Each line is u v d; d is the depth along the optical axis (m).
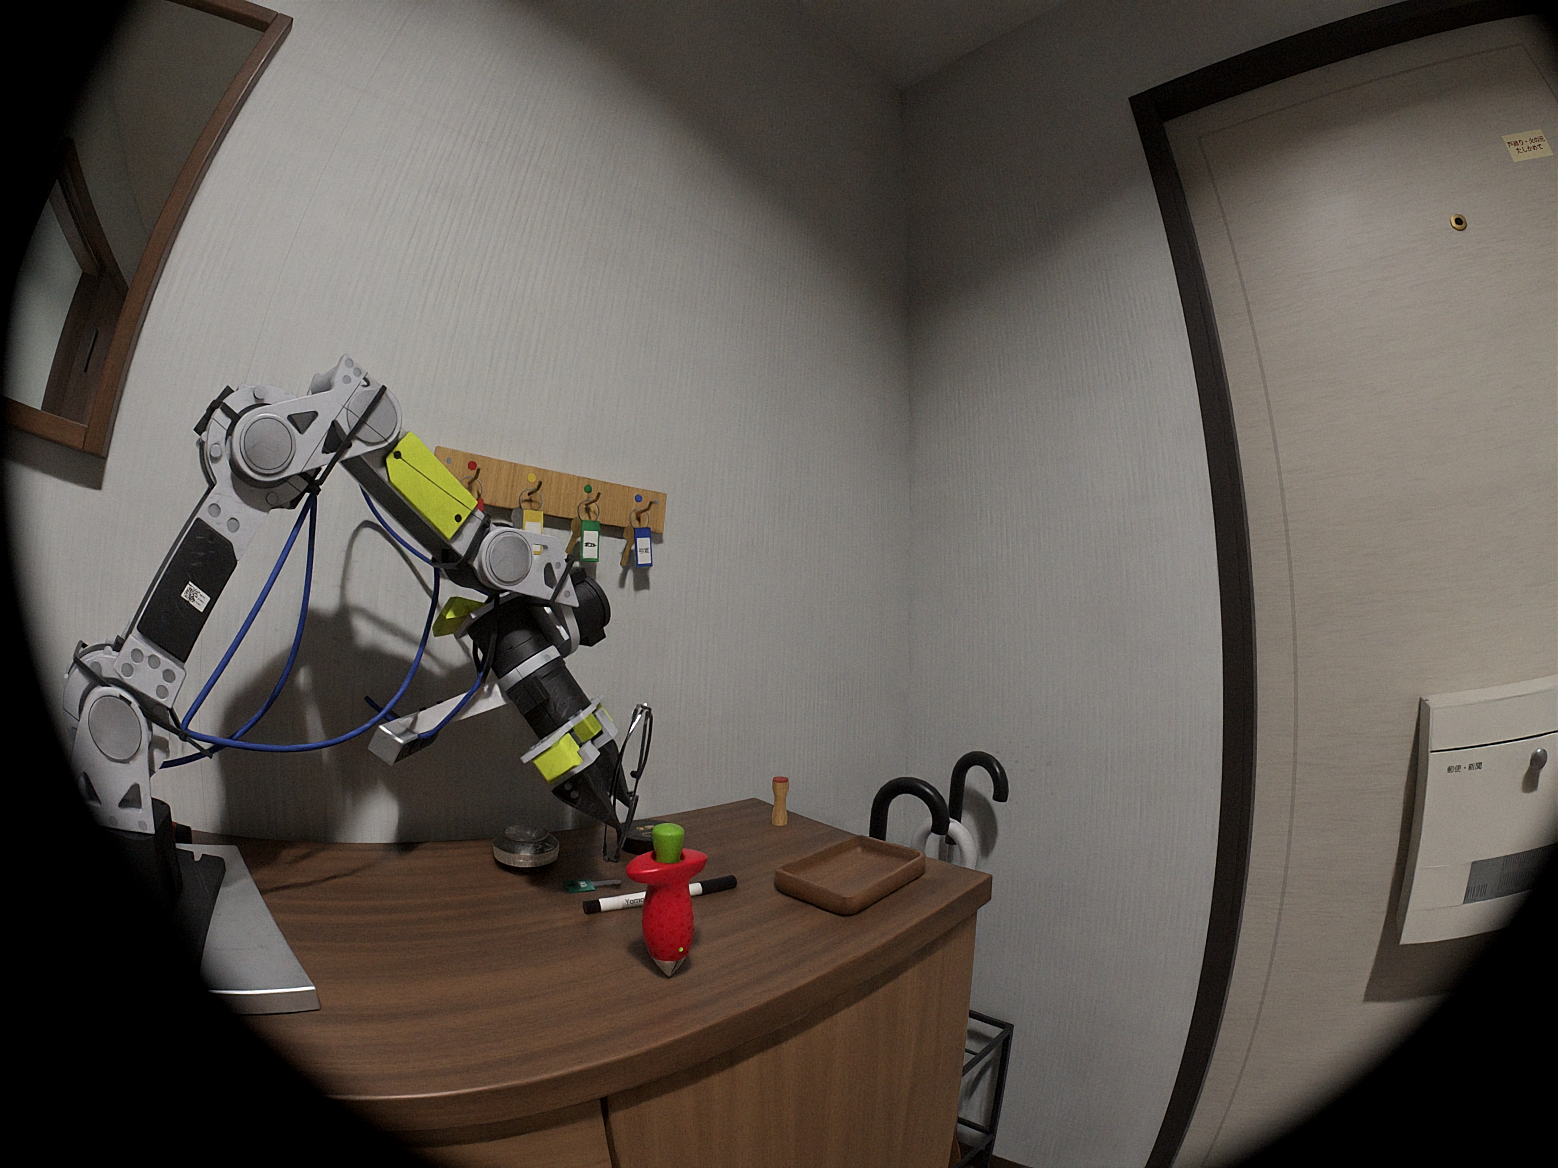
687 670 0.713
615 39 0.781
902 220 1.280
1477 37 0.524
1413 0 0.570
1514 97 0.487
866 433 1.055
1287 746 0.631
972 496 1.024
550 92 0.692
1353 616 0.617
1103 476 0.868
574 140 0.713
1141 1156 0.452
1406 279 0.632
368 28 0.508
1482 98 0.533
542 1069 0.191
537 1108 0.174
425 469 0.380
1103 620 0.816
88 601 0.261
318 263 0.470
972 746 0.907
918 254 1.242
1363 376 0.666
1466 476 0.541
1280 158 0.791
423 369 0.544
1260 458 0.754
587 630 0.504
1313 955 0.494
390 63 0.531
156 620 0.203
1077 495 0.891
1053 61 1.091
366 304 0.505
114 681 0.173
